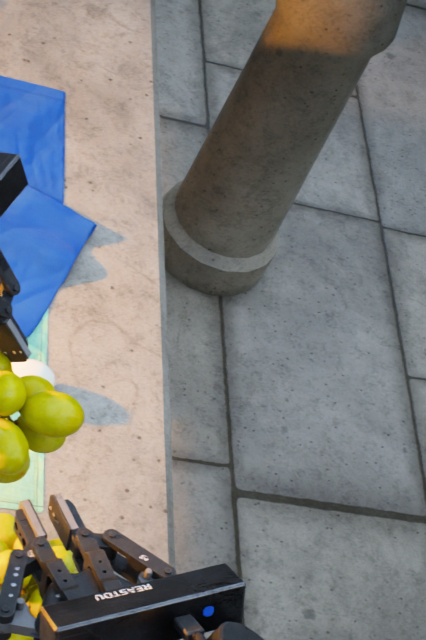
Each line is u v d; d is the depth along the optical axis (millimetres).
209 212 2508
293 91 2243
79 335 1442
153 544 1315
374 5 2091
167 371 1463
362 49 2145
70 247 1495
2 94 1624
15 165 857
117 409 1399
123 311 1481
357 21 2100
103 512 1319
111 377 1422
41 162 1576
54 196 1549
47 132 1609
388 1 2102
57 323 1442
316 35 2130
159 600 749
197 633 733
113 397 1407
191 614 759
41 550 862
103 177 1596
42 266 1471
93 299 1478
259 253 2607
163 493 1355
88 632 730
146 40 1776
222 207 2484
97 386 1409
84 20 1761
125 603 745
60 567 846
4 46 1681
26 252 1469
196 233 2558
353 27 2108
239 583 768
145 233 1563
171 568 867
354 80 2250
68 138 1617
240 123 2355
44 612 735
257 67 2280
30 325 1423
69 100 1658
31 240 1473
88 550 868
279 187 2428
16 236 1471
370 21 2106
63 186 1565
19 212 1511
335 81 2223
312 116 2285
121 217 1566
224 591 763
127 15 1795
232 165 2411
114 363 1434
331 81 2221
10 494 1297
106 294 1488
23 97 1632
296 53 2194
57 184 1562
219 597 764
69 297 1469
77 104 1658
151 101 1705
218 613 768
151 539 1318
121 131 1654
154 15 1829
